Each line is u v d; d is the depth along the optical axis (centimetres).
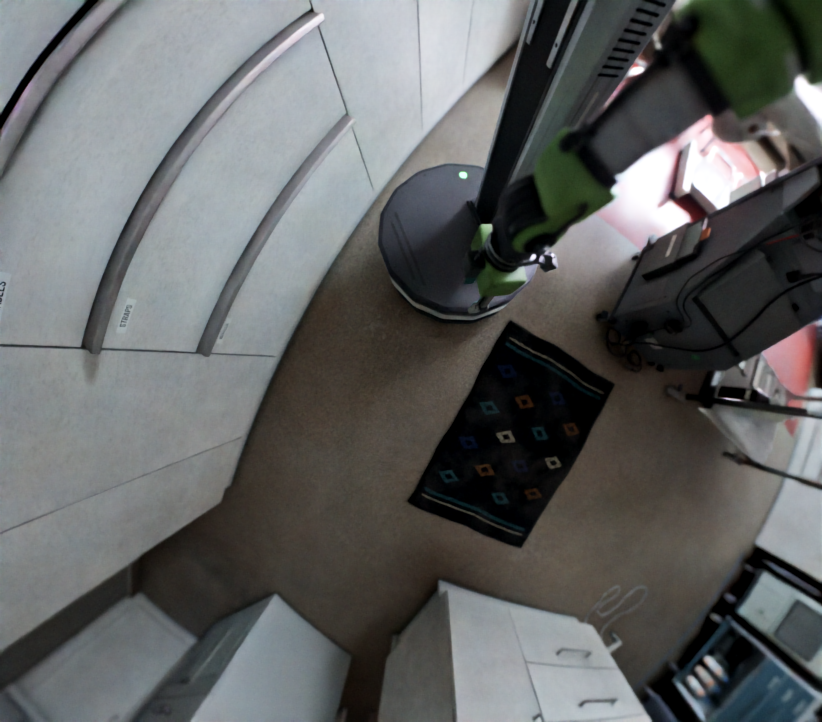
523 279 30.3
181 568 85.1
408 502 89.5
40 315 12.7
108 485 28.3
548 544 92.8
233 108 23.1
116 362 25.8
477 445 89.6
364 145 55.6
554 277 89.8
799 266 30.3
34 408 13.8
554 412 90.7
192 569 85.5
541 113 24.3
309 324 86.1
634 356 92.3
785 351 99.1
